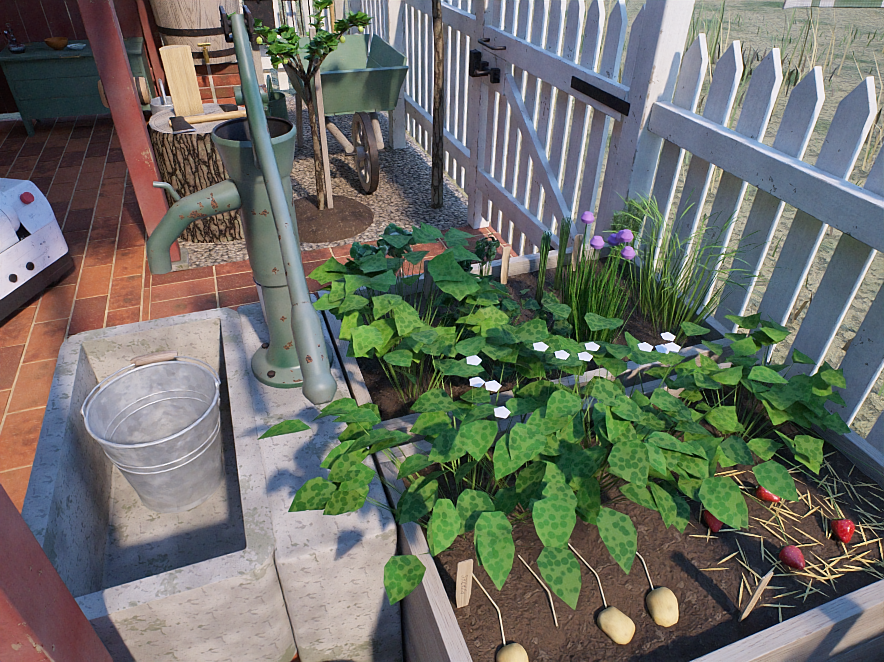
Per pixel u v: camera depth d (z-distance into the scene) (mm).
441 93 2574
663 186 1558
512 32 2095
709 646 819
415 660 1061
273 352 1179
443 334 1041
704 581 894
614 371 995
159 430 1308
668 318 1340
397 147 3523
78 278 2340
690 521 981
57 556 929
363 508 946
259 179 948
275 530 913
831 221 1089
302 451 1039
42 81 3456
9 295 2050
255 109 804
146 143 2112
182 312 2163
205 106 2615
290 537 902
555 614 855
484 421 741
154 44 3819
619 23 1548
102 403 1181
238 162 926
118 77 1973
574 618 854
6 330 2059
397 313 980
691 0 1357
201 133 2338
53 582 610
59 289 2270
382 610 1037
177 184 2446
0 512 530
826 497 1024
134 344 1319
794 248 1222
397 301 981
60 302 2201
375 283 1145
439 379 1189
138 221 2732
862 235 1040
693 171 1447
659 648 818
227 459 1344
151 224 2274
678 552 933
